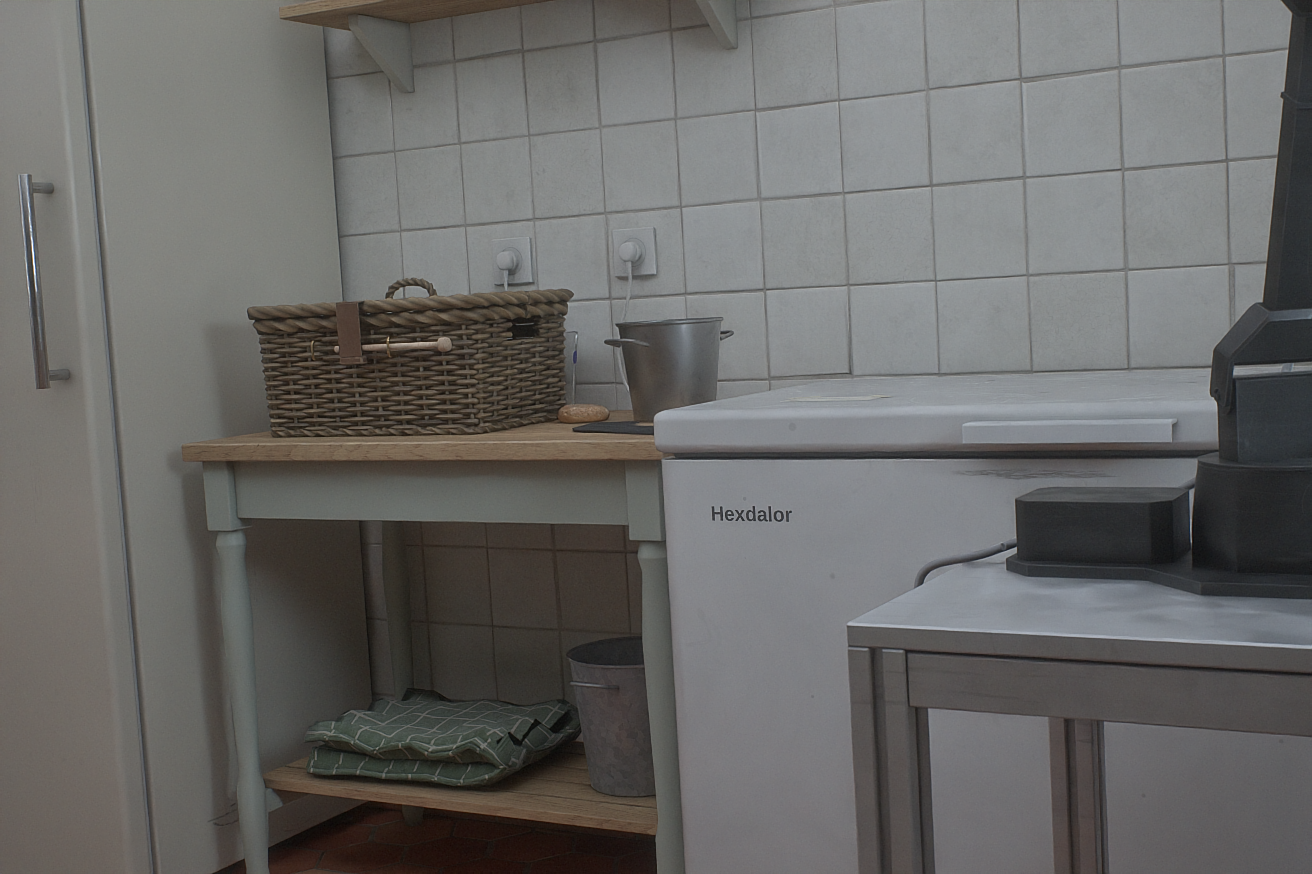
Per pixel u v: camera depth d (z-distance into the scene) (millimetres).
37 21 2673
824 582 2124
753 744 2197
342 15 3030
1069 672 1028
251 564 3033
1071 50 2570
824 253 2800
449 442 2540
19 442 2793
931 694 1074
